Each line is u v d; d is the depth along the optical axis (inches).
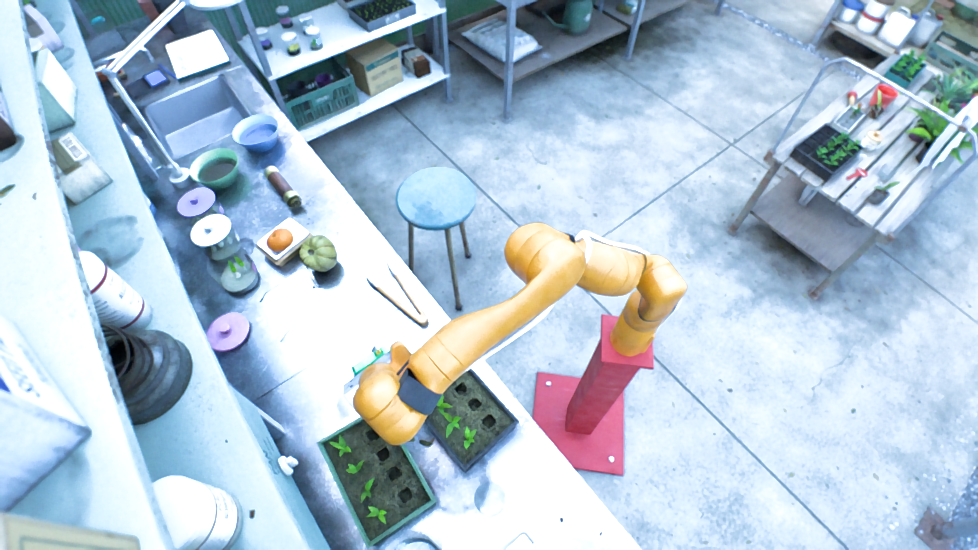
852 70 132.60
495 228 96.65
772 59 133.89
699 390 77.45
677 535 65.18
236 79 68.75
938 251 94.27
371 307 47.01
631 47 128.73
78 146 37.14
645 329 43.16
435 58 127.70
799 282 89.64
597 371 53.19
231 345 44.05
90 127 43.31
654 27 142.26
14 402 12.56
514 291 88.22
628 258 33.23
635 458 71.35
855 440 72.33
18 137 24.40
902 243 95.33
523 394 77.11
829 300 87.33
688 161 108.39
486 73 127.07
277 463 29.45
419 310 46.07
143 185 56.44
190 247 51.07
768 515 66.41
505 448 39.44
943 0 164.02
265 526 24.61
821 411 75.17
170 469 26.13
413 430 25.50
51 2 58.78
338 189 56.00
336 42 92.47
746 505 67.27
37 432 13.59
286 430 40.07
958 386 77.11
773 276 90.41
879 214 71.64
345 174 105.15
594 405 61.46
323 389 42.20
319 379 42.72
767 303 86.95
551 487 37.69
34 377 15.00
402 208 68.74
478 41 117.16
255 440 27.95
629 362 47.90
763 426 73.93
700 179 105.13
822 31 134.44
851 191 74.38
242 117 72.27
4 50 29.81
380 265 49.87
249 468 26.30
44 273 19.26
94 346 17.38
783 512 66.58
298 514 26.73
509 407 41.43
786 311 85.98
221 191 55.82
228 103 73.01
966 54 120.59
